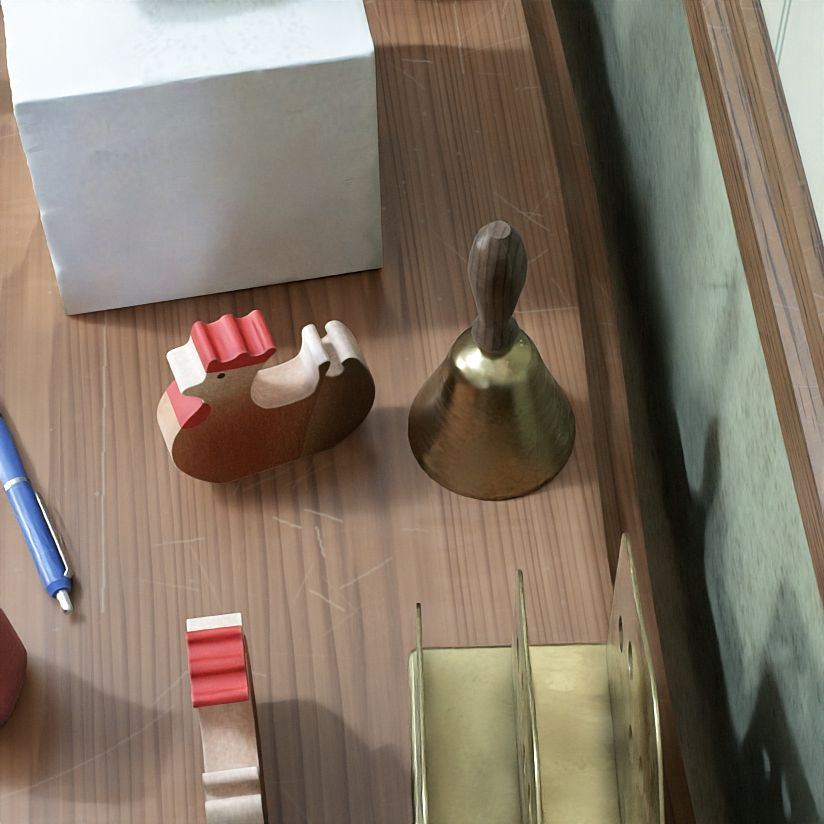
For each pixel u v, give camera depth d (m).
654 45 0.860
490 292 0.733
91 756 0.749
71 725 0.756
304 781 0.743
